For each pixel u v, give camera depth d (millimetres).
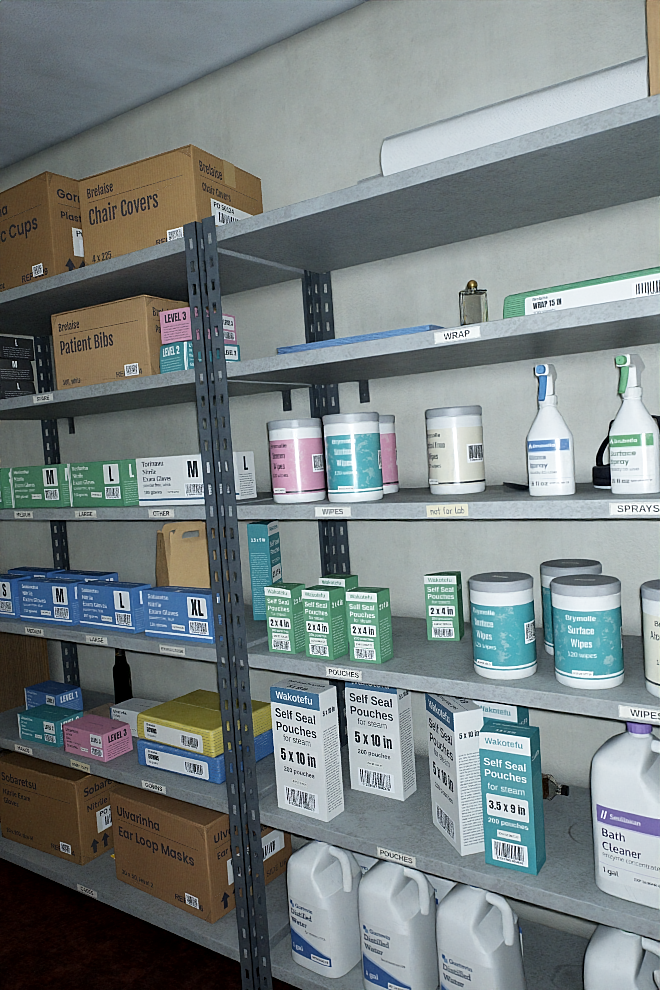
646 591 1279
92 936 2142
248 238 1677
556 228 1699
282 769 1752
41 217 2101
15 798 2426
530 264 1739
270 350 2186
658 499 1210
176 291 2159
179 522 2223
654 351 1606
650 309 1192
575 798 1717
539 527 1781
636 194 1549
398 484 1827
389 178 1429
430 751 1628
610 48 1603
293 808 1742
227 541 1739
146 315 1953
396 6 1871
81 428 2696
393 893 1627
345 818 1696
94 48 2047
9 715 2566
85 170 2566
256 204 2048
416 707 2013
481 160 1325
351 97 1964
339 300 2039
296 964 1775
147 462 1937
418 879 1645
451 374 1873
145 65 2153
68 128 2521
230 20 1959
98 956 2053
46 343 2760
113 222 1945
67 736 2196
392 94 1898
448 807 1555
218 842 1966
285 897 2045
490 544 1854
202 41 2049
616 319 1222
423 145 1467
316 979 1720
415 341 1428
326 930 1710
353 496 1584
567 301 1357
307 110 2044
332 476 1604
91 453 2677
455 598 1718
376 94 1923
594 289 1327
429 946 1657
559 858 1479
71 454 2741
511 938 1525
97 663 2761
